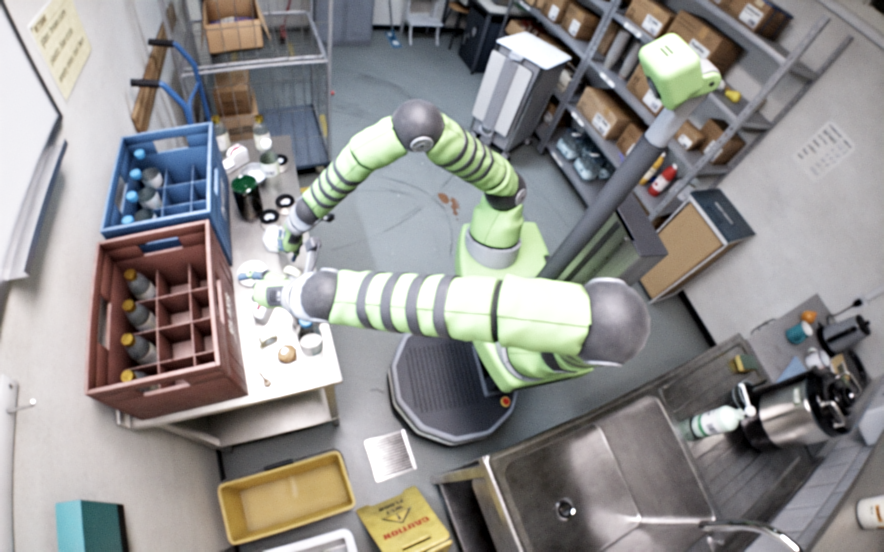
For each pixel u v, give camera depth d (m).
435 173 2.820
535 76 2.439
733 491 1.020
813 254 1.722
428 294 0.433
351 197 2.526
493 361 0.955
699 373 1.249
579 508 1.248
